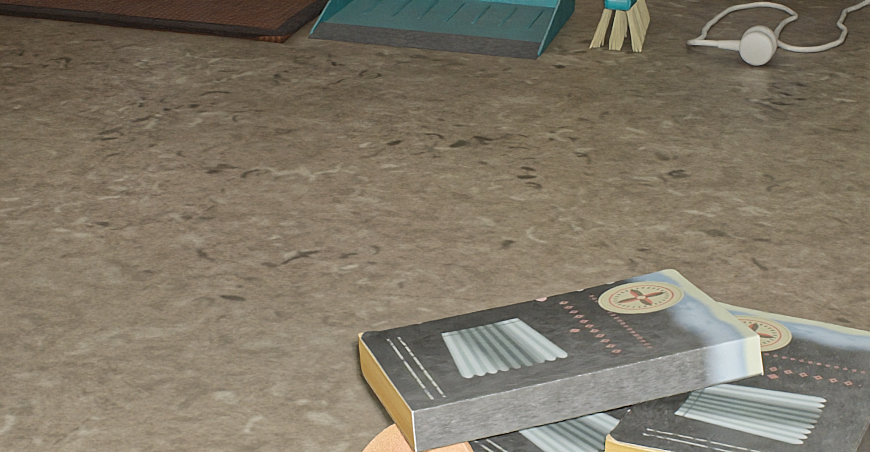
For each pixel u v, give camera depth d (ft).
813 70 6.021
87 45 6.044
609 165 5.021
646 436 2.771
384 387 2.952
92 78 5.678
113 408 3.541
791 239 4.525
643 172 4.975
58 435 3.425
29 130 5.169
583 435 2.916
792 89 5.796
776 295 4.181
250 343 3.850
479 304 4.084
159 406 3.557
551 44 6.212
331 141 5.147
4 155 4.956
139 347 3.812
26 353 3.764
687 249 4.440
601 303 3.121
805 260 4.393
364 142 5.147
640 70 5.941
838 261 4.393
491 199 4.734
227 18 6.285
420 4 6.644
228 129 5.224
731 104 5.613
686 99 5.647
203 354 3.791
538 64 5.968
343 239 4.435
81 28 6.252
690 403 2.881
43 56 5.906
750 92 5.746
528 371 2.871
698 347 2.882
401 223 4.550
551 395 2.827
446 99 5.563
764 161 5.098
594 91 5.695
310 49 6.061
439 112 5.435
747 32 6.069
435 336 3.064
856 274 4.317
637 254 4.399
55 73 5.722
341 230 4.492
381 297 4.105
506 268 4.290
